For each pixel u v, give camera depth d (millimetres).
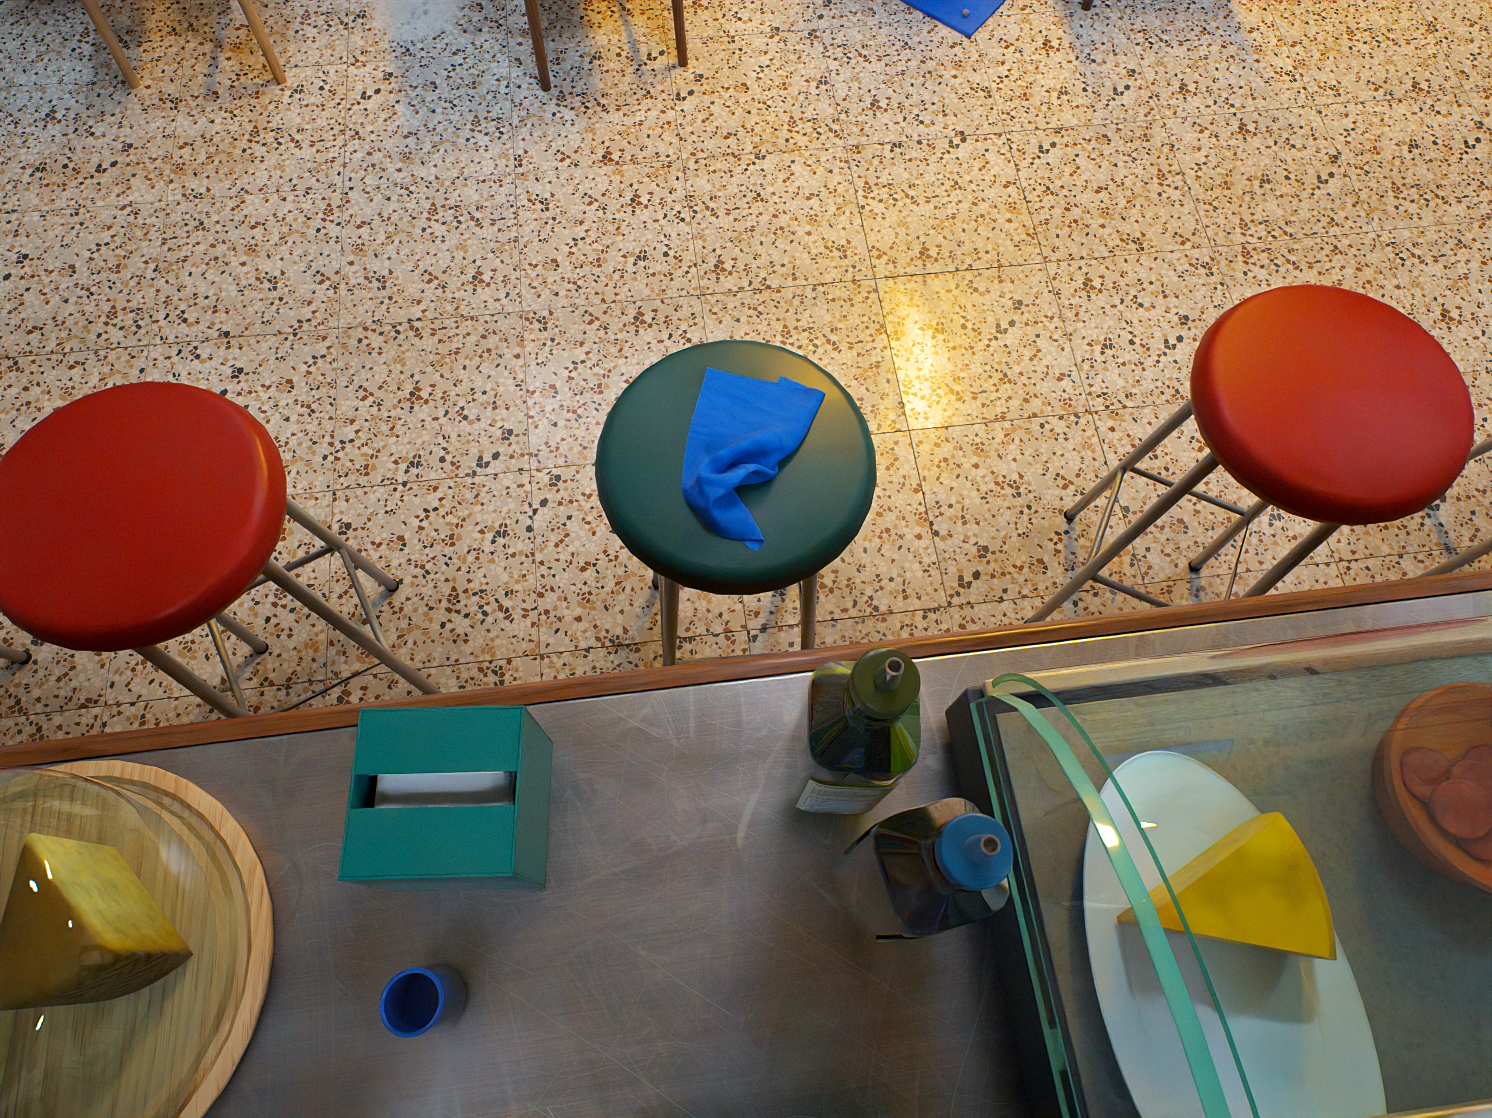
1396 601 752
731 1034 625
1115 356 2114
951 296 2167
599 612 1861
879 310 2148
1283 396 1191
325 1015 624
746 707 707
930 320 2140
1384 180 2323
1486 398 2091
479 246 2193
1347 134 2378
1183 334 2140
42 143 2280
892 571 1907
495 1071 614
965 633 738
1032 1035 576
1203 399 1209
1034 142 2348
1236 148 2354
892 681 429
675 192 2265
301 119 2327
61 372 2042
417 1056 616
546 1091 610
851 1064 619
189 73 2376
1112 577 1912
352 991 630
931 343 2117
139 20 2441
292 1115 602
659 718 703
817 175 2295
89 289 2124
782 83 2406
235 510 1105
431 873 554
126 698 1778
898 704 440
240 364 2059
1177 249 2231
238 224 2202
